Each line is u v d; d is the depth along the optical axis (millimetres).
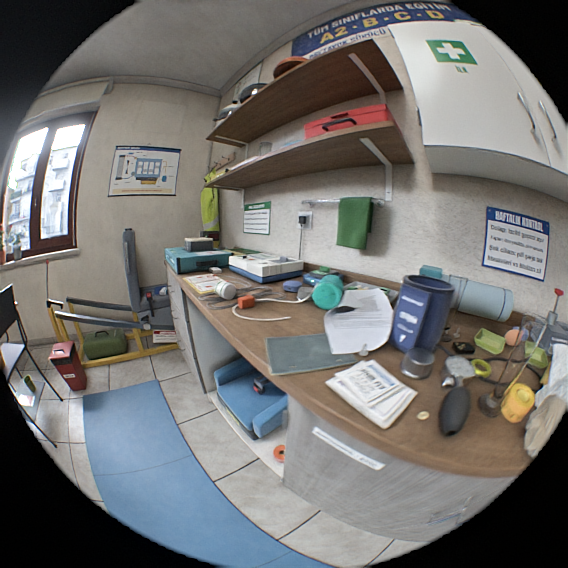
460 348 260
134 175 1192
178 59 739
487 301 290
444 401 146
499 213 320
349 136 419
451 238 463
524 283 269
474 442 75
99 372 739
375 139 407
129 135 1011
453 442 93
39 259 535
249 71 1106
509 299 244
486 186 338
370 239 678
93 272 1062
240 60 977
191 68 933
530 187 200
